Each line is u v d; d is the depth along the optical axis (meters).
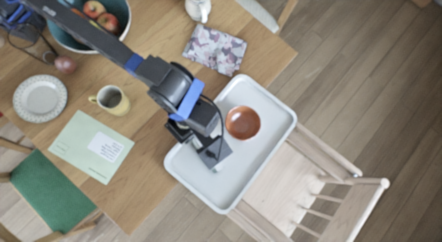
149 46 0.949
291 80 1.794
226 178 0.854
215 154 0.531
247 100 0.922
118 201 0.820
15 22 0.769
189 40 0.964
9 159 1.514
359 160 1.708
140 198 0.828
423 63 1.925
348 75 1.844
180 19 0.986
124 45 0.458
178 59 0.948
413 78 1.888
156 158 0.861
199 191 0.835
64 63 0.833
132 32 0.955
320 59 1.853
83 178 0.826
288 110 0.909
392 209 1.655
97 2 0.885
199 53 0.952
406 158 1.742
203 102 0.503
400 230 1.629
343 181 0.899
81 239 1.454
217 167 0.663
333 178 0.966
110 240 1.466
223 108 0.907
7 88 0.868
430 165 1.746
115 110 0.811
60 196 1.079
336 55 1.872
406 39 1.959
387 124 1.786
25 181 1.079
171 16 0.985
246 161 0.872
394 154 1.741
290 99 1.762
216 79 0.944
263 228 0.839
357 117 1.777
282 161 1.071
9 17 0.763
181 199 1.551
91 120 0.869
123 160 0.850
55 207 1.067
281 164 1.067
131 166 0.848
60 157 0.834
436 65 1.931
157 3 0.992
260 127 0.851
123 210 0.816
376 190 0.722
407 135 1.781
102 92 0.816
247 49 0.983
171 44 0.959
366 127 1.766
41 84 0.874
